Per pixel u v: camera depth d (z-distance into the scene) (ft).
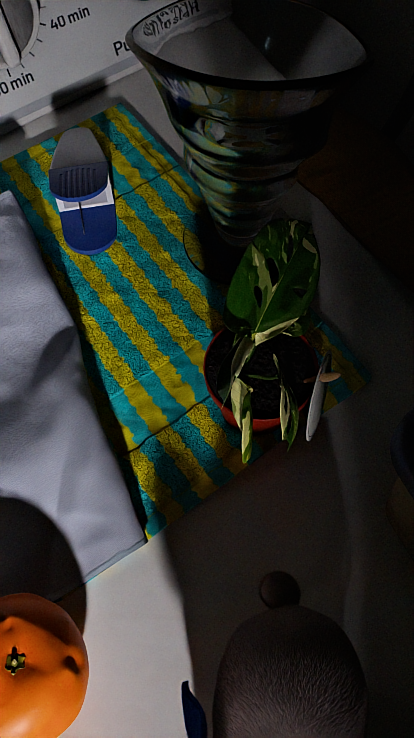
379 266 1.342
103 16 1.490
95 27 1.494
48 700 0.849
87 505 1.047
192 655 1.003
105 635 1.017
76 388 1.122
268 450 1.155
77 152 1.356
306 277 0.921
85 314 1.277
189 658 1.001
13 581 1.041
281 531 1.092
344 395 1.194
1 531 1.062
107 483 1.059
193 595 1.044
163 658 1.001
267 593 0.917
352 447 1.160
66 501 1.053
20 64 1.446
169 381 1.209
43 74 1.487
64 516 1.050
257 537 1.087
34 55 1.452
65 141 1.398
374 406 1.197
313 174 1.421
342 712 0.778
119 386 1.205
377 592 1.045
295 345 1.078
